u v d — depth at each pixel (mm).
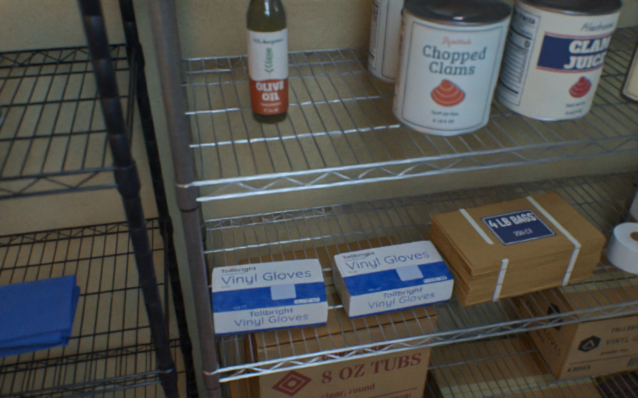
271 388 1241
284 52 880
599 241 1177
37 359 1559
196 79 1203
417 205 1532
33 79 1134
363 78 1283
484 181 1533
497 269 1131
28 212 1299
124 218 1361
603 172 1605
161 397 1755
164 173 1315
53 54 1115
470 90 875
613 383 2186
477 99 890
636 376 2212
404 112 933
